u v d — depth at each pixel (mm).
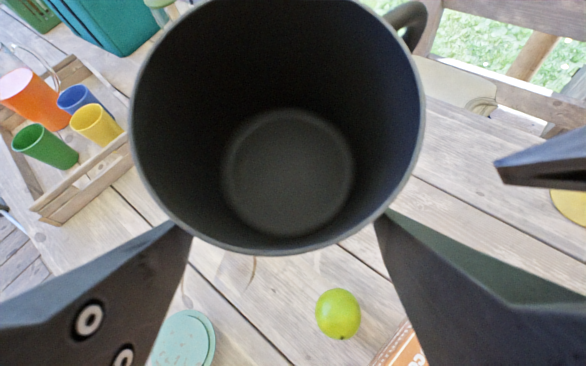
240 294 476
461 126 551
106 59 868
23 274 1450
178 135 104
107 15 755
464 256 63
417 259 73
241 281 485
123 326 66
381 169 102
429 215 483
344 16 89
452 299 61
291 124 155
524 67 1066
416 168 527
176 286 89
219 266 504
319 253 485
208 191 125
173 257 87
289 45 110
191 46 93
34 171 683
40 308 51
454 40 1677
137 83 80
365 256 470
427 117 573
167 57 88
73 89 651
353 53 100
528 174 57
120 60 853
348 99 124
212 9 87
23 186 610
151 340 77
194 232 70
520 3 735
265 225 144
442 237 72
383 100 99
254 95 138
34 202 544
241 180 150
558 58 1478
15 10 923
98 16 742
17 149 590
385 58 88
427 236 73
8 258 1515
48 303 52
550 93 866
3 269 1485
